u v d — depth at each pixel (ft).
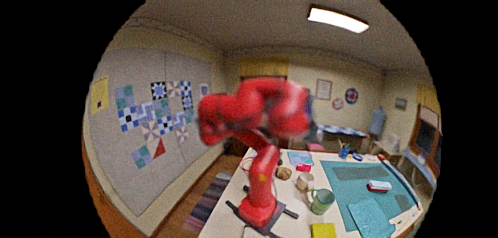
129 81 1.442
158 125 2.835
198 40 3.707
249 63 6.234
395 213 0.793
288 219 1.291
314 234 0.972
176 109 3.559
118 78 1.028
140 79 1.797
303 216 1.314
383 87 4.866
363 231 0.833
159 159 2.938
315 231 1.007
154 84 2.361
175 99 3.416
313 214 1.323
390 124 4.634
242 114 0.732
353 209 1.220
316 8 1.732
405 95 2.904
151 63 1.970
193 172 4.990
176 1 0.924
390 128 4.643
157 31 1.592
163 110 2.959
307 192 1.729
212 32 3.661
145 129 2.339
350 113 6.460
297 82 6.461
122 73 1.102
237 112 0.738
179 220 3.104
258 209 1.145
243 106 0.721
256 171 0.911
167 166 3.294
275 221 1.203
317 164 2.480
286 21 3.040
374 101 5.560
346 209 1.278
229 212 1.376
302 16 2.521
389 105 4.585
